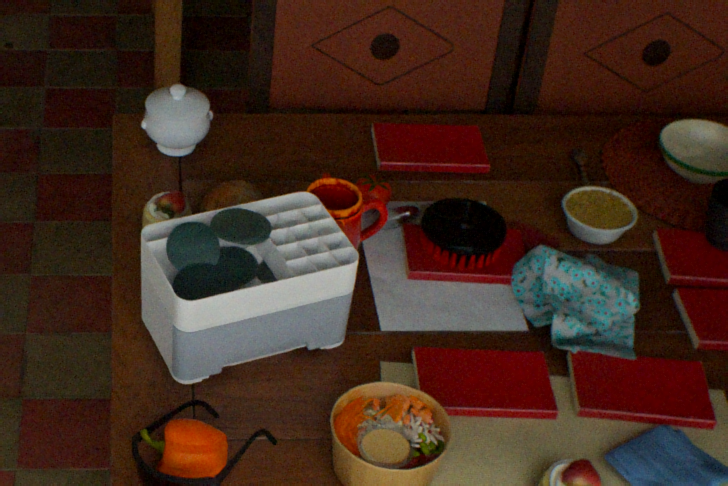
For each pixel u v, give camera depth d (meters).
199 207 2.045
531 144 2.195
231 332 1.722
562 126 2.237
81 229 3.213
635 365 1.784
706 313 1.872
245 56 3.818
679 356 1.828
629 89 2.349
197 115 2.085
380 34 2.284
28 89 3.660
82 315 2.985
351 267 1.724
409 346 1.828
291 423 1.715
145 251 1.749
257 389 1.759
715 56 2.319
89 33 3.888
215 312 1.685
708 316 1.867
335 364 1.798
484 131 2.219
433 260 1.939
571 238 2.014
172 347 1.734
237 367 1.788
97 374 2.849
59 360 2.877
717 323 1.856
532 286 1.893
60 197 3.304
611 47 2.296
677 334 1.861
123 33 3.894
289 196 1.828
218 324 1.702
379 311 1.878
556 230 2.028
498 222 1.947
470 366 1.774
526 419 1.726
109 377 2.843
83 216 3.250
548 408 1.718
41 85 3.676
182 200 1.956
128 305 1.874
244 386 1.762
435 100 2.364
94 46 3.836
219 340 1.724
